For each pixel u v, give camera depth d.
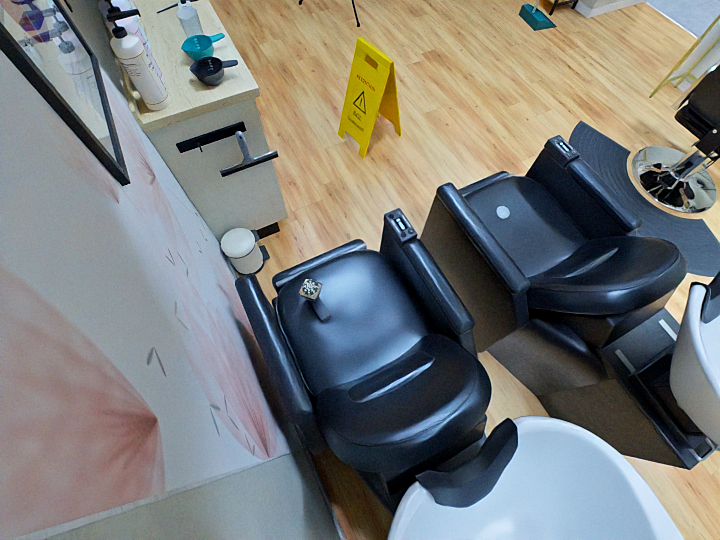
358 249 1.502
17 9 0.513
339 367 1.233
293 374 1.047
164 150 1.246
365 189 2.170
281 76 2.622
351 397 1.059
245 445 0.720
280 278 1.446
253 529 0.557
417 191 2.174
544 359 1.395
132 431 0.362
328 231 2.030
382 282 1.375
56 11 0.711
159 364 0.499
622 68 2.796
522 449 0.728
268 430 0.991
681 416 1.012
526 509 0.793
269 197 1.734
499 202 1.556
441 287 1.177
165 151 1.251
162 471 0.382
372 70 1.896
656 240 1.187
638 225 1.325
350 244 1.526
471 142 2.371
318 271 1.388
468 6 3.124
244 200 1.665
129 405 0.379
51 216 0.391
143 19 1.379
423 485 0.635
